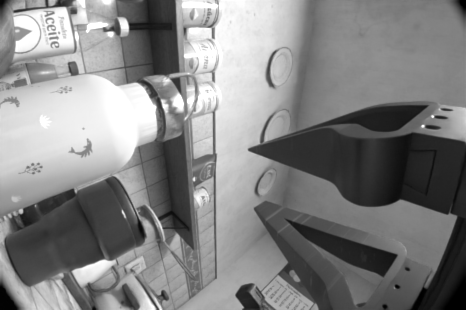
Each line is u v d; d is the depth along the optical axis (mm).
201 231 1201
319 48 1264
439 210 51
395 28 968
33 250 192
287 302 1379
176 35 563
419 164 53
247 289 451
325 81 1304
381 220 1310
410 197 57
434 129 54
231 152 1150
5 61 139
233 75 967
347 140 59
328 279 93
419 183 54
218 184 1172
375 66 1089
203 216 1167
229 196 1284
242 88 1035
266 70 1107
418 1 860
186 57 628
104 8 547
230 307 1356
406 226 1207
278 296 1415
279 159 100
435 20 839
